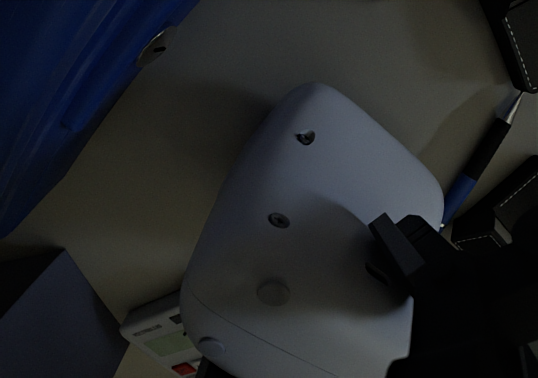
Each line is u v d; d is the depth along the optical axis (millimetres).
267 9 139
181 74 154
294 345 76
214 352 79
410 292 64
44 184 139
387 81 151
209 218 89
